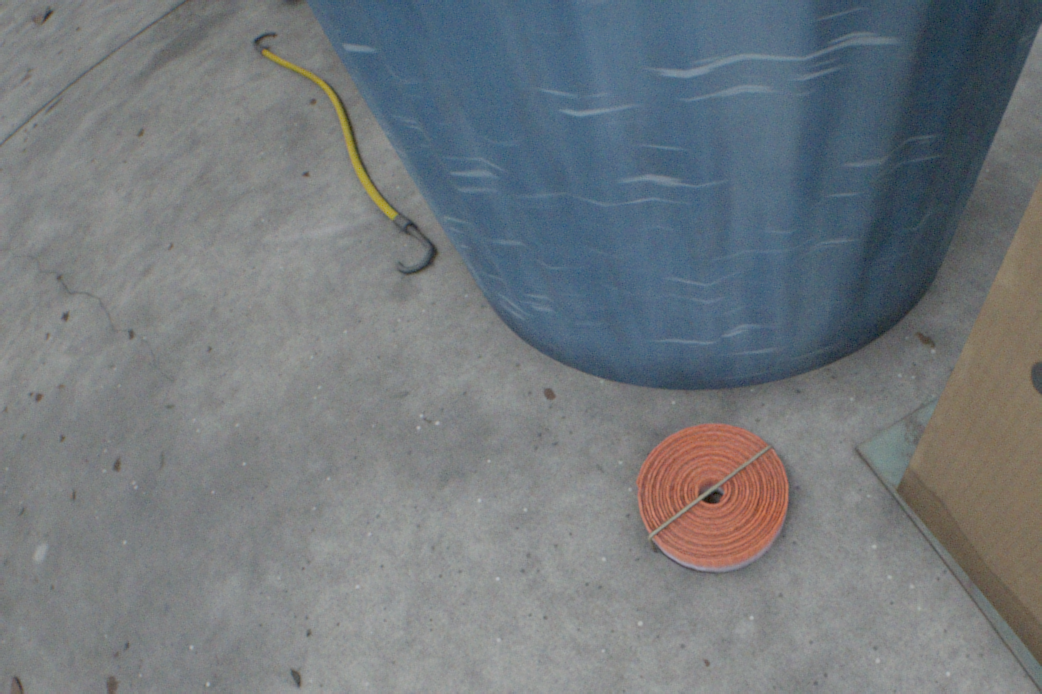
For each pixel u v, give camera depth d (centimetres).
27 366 46.5
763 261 31.9
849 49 20.9
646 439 42.3
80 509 41.6
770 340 38.8
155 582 39.8
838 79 22.1
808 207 28.7
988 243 47.4
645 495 39.0
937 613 39.0
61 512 41.6
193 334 46.2
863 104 23.6
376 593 39.5
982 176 49.7
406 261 47.4
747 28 19.2
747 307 35.8
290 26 61.4
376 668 38.1
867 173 27.5
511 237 31.8
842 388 43.4
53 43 72.0
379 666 38.1
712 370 41.0
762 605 39.2
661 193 26.8
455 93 22.4
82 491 42.1
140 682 37.6
